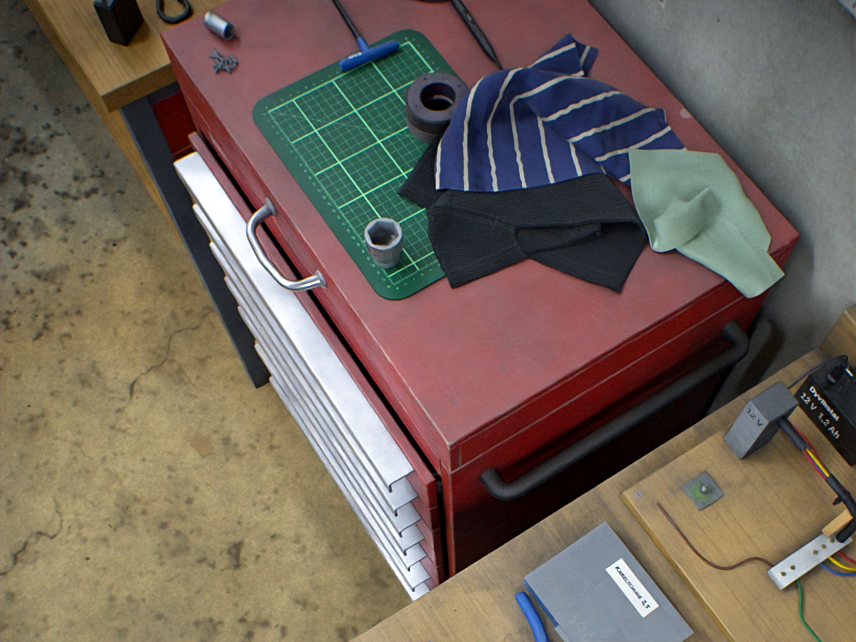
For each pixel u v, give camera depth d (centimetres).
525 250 88.1
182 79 100.1
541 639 85.1
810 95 81.0
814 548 86.2
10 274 204.5
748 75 86.4
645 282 87.5
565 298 86.9
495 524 113.9
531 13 98.4
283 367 125.2
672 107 94.4
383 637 86.4
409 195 89.8
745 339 99.3
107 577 181.7
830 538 86.6
